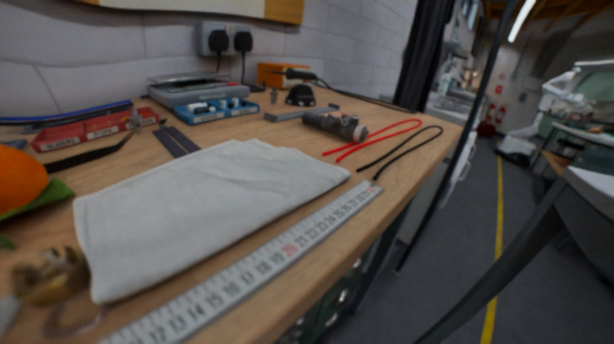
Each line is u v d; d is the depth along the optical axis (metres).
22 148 0.196
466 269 1.189
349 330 0.874
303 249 0.127
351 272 0.553
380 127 0.371
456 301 1.000
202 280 0.103
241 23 0.555
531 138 5.484
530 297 0.988
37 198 0.110
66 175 0.161
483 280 0.344
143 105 0.385
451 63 1.760
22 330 0.067
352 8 0.840
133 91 0.438
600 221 0.151
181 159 0.203
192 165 0.184
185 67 0.506
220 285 0.101
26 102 0.298
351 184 0.198
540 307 0.932
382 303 0.996
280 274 0.113
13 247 0.092
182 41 0.468
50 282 0.070
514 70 3.930
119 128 0.254
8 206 0.099
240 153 0.214
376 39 1.078
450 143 0.353
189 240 0.107
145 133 0.260
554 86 2.410
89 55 0.334
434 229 1.501
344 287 0.662
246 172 0.180
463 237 1.442
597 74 4.603
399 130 0.370
